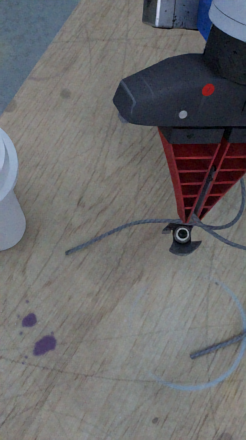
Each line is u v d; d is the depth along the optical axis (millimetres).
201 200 579
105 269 647
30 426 611
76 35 713
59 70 703
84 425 610
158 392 616
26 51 1668
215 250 649
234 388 615
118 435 607
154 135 681
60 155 679
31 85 700
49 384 621
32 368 625
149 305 637
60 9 1696
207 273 643
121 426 609
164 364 622
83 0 724
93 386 619
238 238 651
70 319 636
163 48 706
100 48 709
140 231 656
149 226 657
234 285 639
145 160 675
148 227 657
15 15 1695
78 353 627
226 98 507
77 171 674
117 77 699
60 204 665
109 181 670
